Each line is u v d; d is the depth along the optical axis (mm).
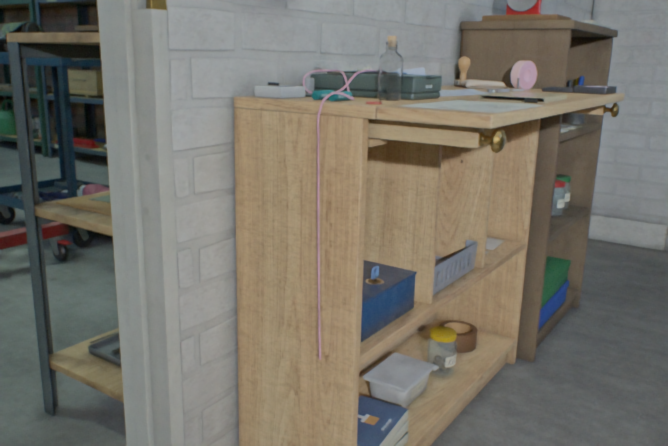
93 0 4696
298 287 1045
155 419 1073
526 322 1792
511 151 1674
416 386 1418
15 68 1295
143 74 924
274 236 1053
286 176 1013
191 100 980
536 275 1749
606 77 2019
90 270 2489
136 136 955
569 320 2108
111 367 1430
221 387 1147
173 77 942
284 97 1022
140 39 913
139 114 946
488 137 860
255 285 1099
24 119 1313
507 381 1695
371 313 1085
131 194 974
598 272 2601
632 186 2956
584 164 2108
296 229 1023
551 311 1946
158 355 1034
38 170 4566
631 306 2242
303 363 1071
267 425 1151
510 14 1698
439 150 1174
